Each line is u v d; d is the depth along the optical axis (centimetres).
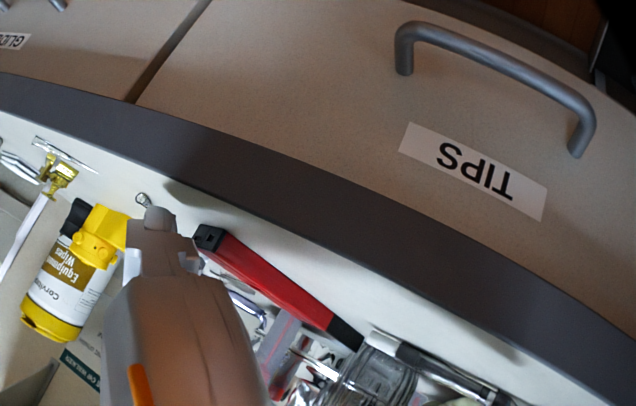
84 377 76.1
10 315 87.1
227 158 19.1
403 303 17.1
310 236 16.7
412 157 17.4
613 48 42.8
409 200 17.0
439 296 14.2
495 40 17.1
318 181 17.2
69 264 65.2
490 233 15.2
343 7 21.2
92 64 26.9
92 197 47.7
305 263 21.0
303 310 27.8
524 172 15.1
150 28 26.1
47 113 24.7
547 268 13.7
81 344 78.3
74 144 25.0
